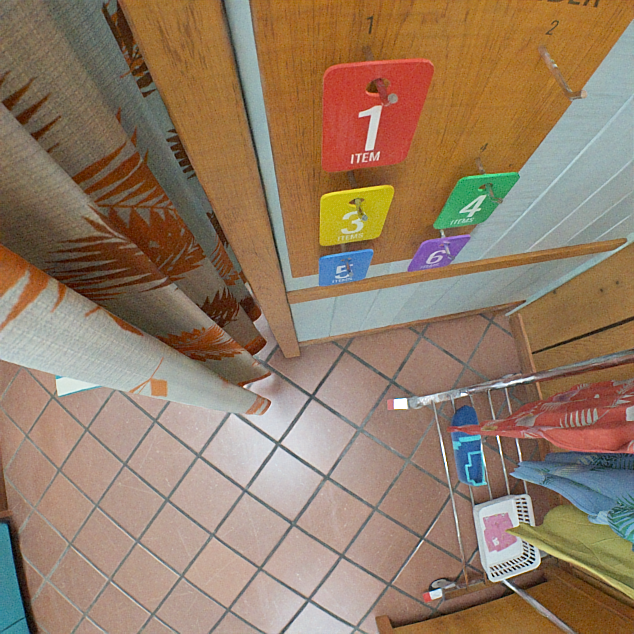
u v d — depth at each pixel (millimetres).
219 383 560
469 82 280
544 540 586
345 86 230
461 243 535
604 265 921
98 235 237
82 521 1275
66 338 211
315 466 1348
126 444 1355
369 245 575
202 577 1238
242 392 744
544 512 1296
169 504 1304
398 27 223
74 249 244
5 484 1296
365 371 1434
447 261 599
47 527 1261
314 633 1189
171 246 443
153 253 430
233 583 1235
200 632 1181
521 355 1418
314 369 1435
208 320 485
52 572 1216
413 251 629
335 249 567
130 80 337
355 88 233
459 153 378
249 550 1268
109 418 1378
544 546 538
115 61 305
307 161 355
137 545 1260
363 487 1330
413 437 1374
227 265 844
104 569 1230
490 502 1141
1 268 143
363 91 236
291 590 1233
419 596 1225
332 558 1264
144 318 408
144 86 488
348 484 1332
